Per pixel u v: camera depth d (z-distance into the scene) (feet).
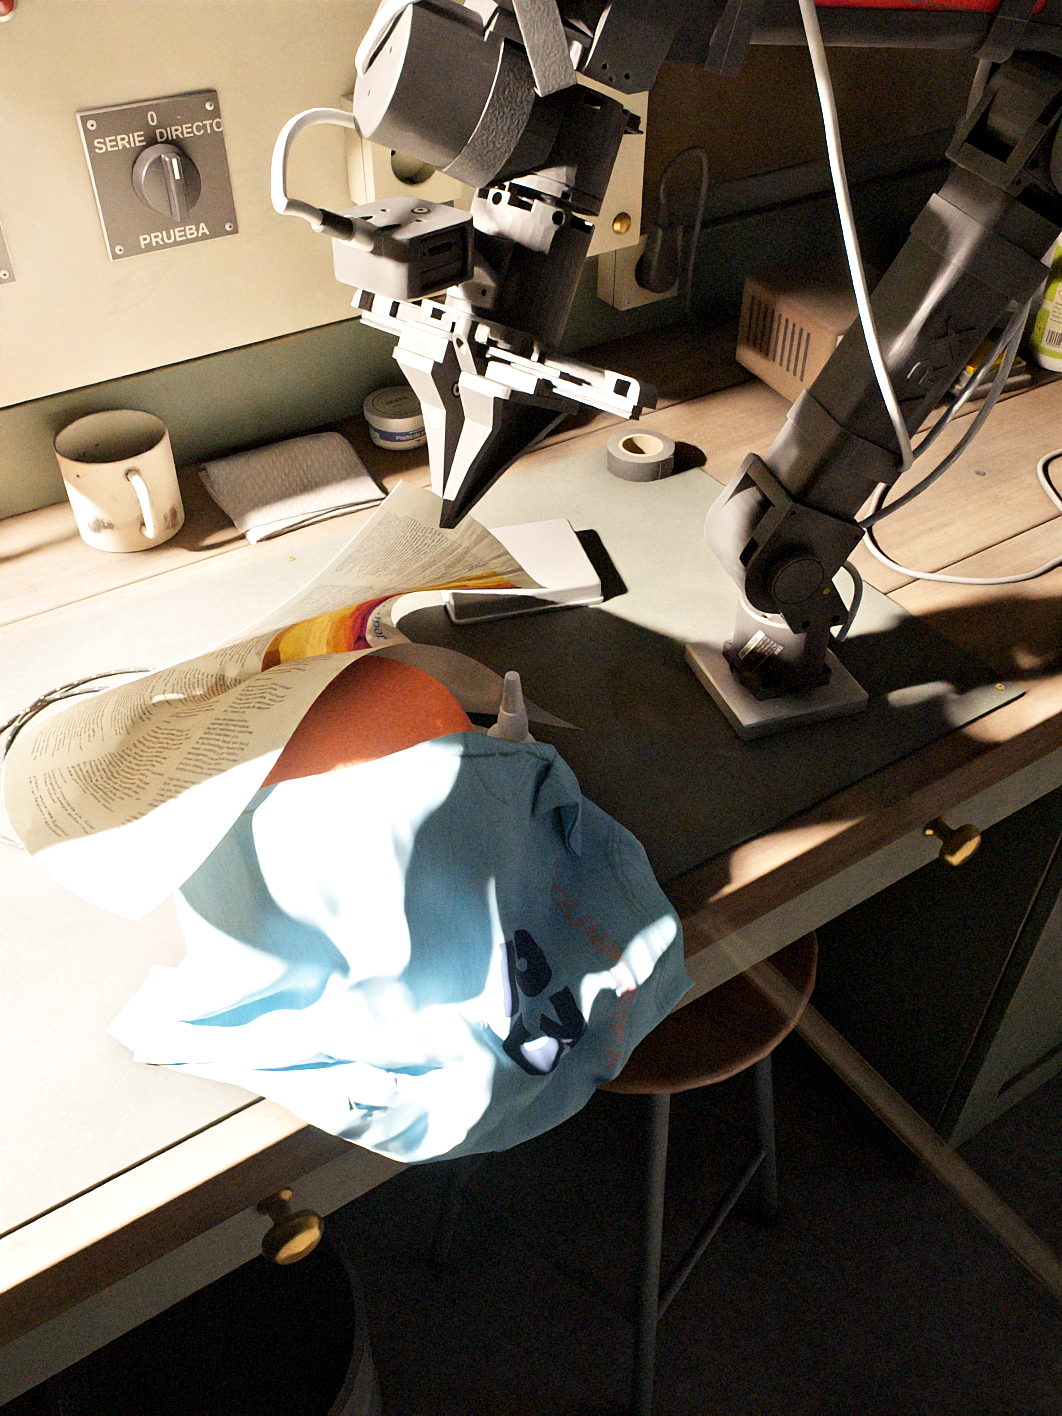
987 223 2.010
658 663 2.755
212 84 2.520
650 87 1.666
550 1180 4.942
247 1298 4.273
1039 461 3.425
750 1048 3.148
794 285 3.604
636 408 1.749
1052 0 1.789
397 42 1.597
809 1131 5.103
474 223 1.787
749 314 3.717
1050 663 2.774
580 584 2.887
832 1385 4.364
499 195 1.765
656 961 2.142
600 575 3.016
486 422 1.837
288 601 1.711
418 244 1.566
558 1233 4.778
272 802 1.877
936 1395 4.340
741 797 2.442
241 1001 1.938
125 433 3.170
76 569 3.054
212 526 3.201
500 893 1.980
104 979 2.112
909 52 4.057
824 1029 5.079
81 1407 3.587
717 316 4.182
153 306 2.714
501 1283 4.634
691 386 3.795
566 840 2.226
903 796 2.461
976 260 2.032
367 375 3.590
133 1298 2.077
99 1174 1.845
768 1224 4.788
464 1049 1.914
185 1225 1.889
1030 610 2.925
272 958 1.898
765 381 3.742
